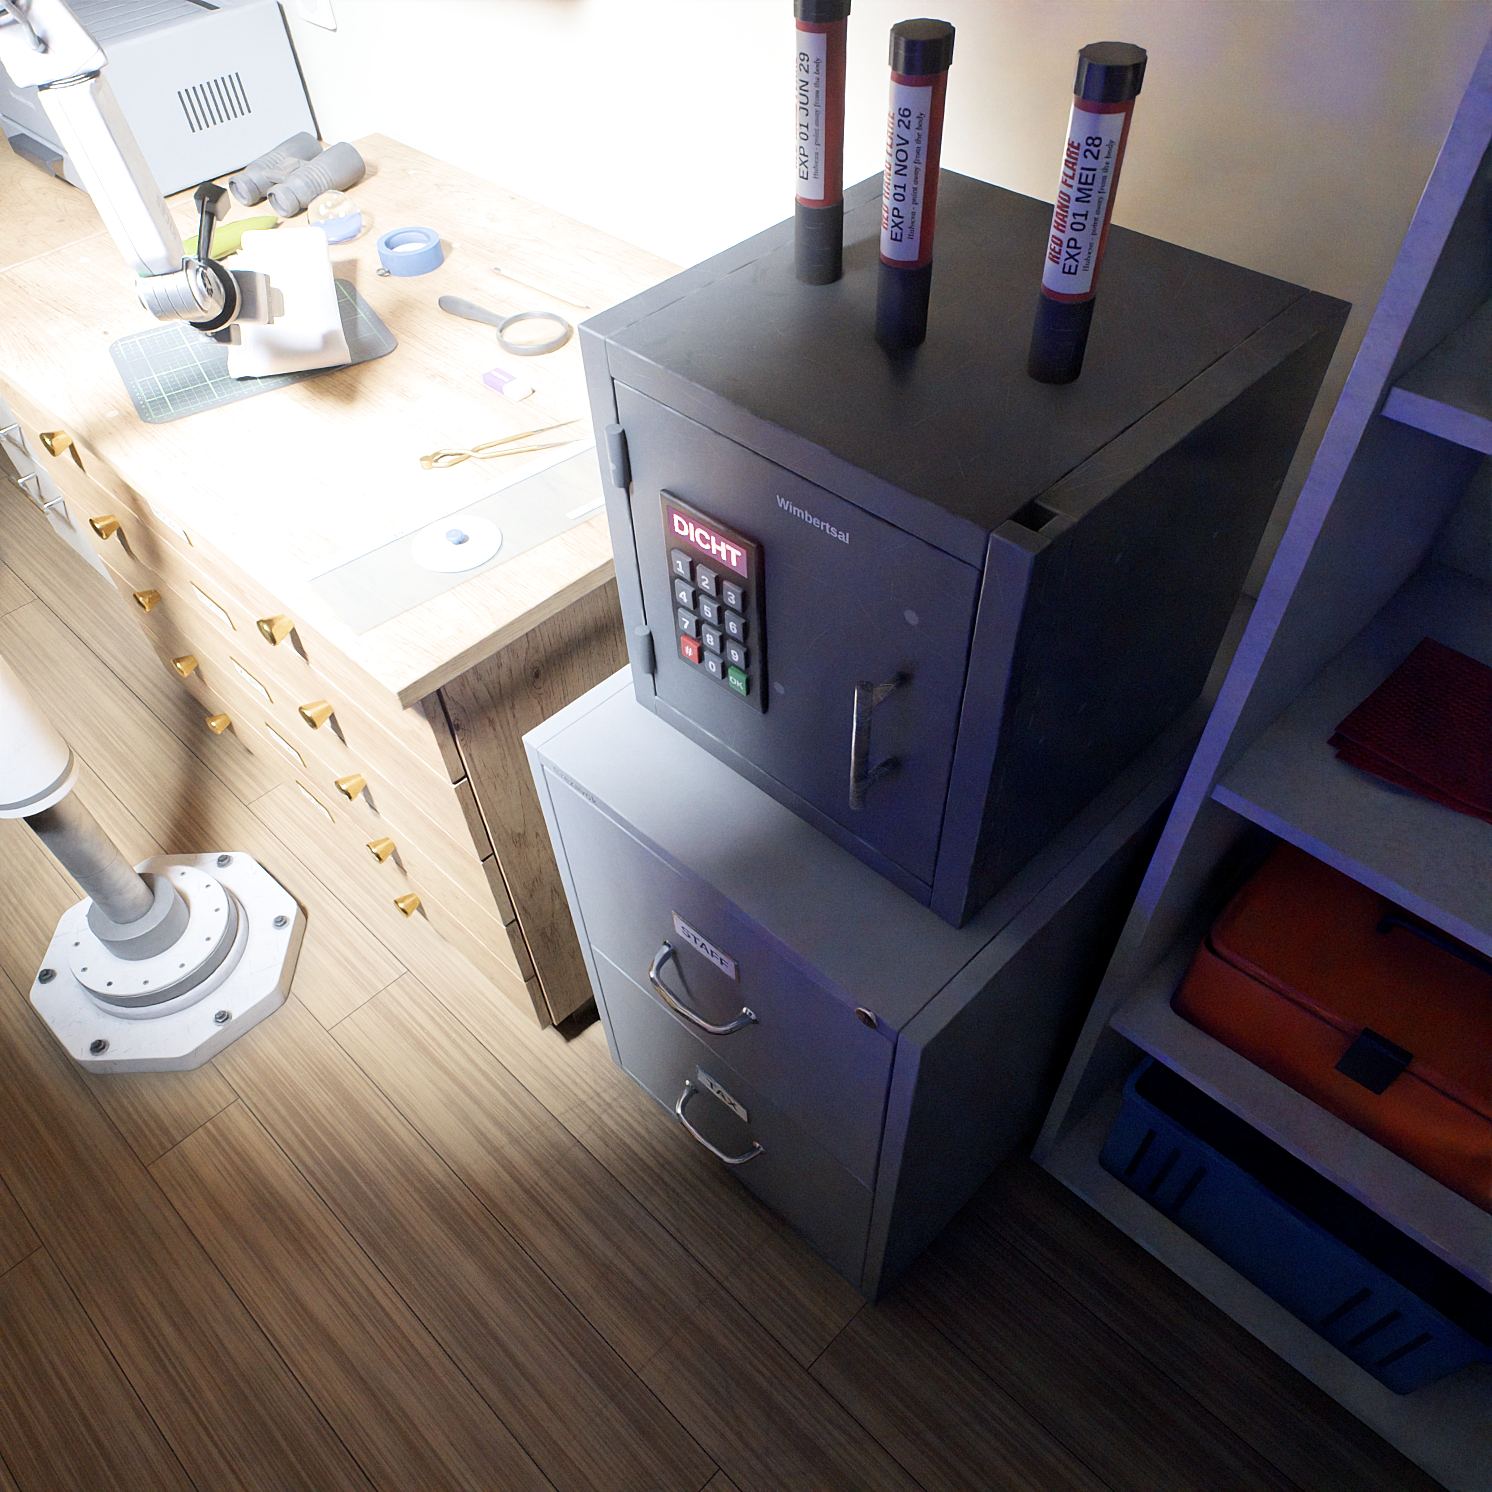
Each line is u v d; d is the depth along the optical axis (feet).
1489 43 1.618
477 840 4.098
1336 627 2.906
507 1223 4.931
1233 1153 4.694
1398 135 2.843
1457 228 1.801
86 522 5.809
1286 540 2.291
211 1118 5.294
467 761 3.814
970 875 2.905
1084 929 3.531
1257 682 2.579
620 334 2.667
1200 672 3.458
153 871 5.771
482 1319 4.685
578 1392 4.498
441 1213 4.970
